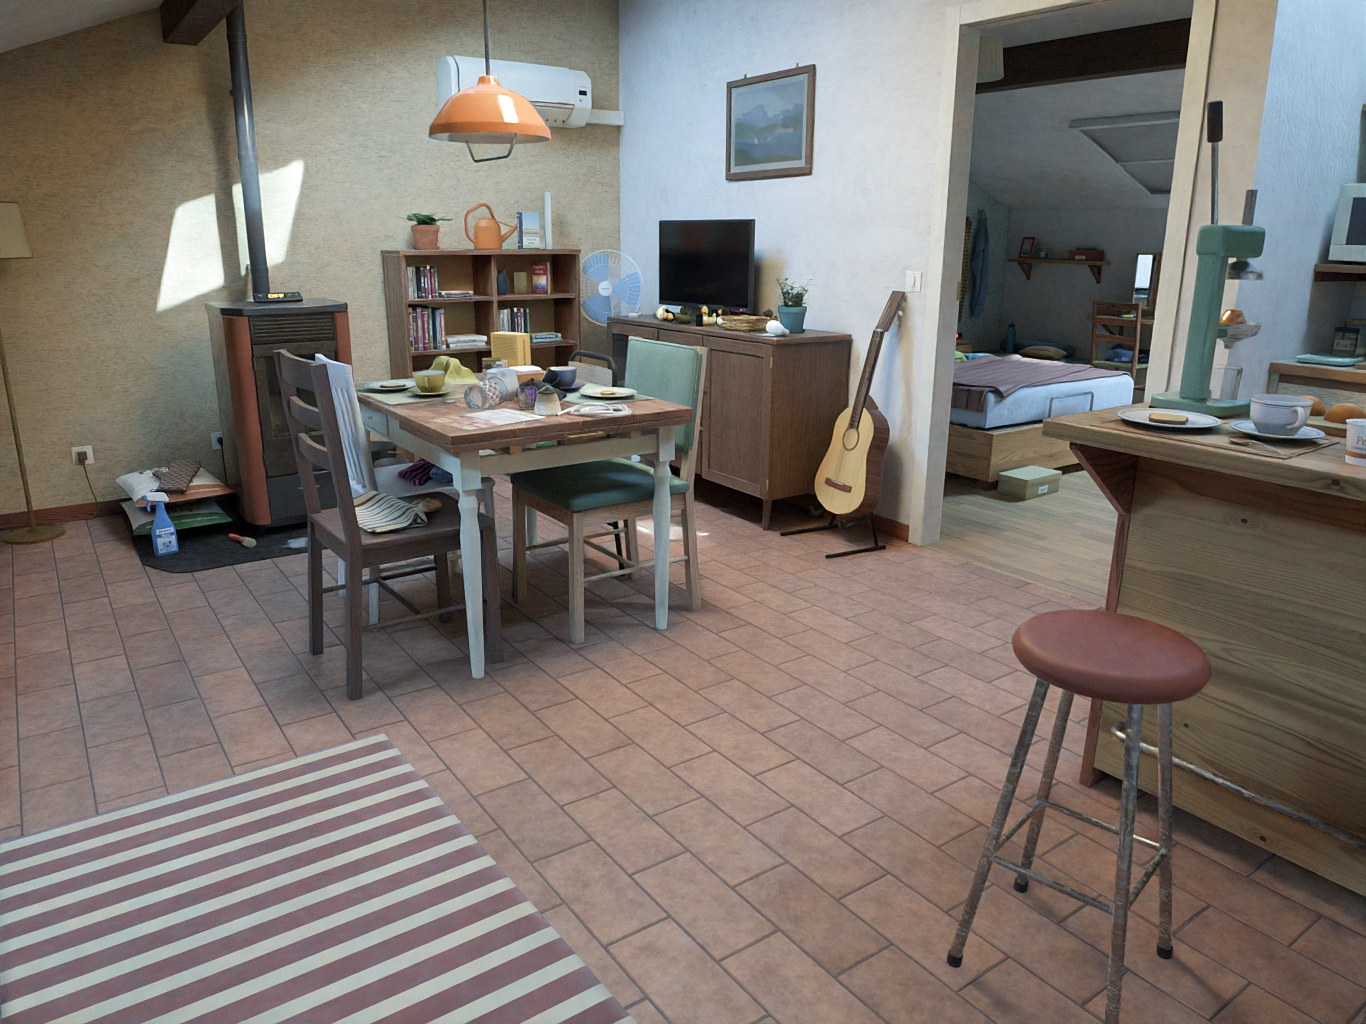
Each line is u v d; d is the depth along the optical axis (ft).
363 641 10.042
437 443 8.577
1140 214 22.113
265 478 13.248
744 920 5.960
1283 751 6.135
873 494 12.852
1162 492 6.568
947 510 15.101
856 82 12.987
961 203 12.193
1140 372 22.740
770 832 6.862
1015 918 5.974
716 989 5.398
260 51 14.182
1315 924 5.879
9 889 6.068
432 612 9.067
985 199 24.316
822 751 7.962
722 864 6.503
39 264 13.206
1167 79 16.156
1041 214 24.250
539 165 17.196
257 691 8.903
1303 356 10.017
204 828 6.778
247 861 6.426
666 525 10.078
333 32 14.703
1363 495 4.733
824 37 13.334
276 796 7.192
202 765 7.631
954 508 15.217
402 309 15.465
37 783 7.318
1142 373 22.702
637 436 9.507
